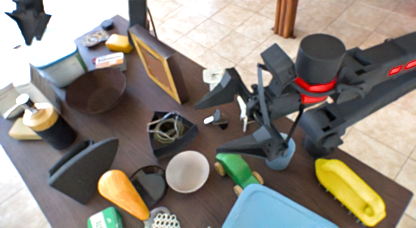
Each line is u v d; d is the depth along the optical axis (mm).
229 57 2055
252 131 698
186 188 611
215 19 2378
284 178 612
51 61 797
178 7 2558
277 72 341
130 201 387
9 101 784
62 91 867
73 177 588
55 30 900
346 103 546
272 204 479
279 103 400
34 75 737
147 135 726
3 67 805
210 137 700
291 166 628
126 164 678
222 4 2511
